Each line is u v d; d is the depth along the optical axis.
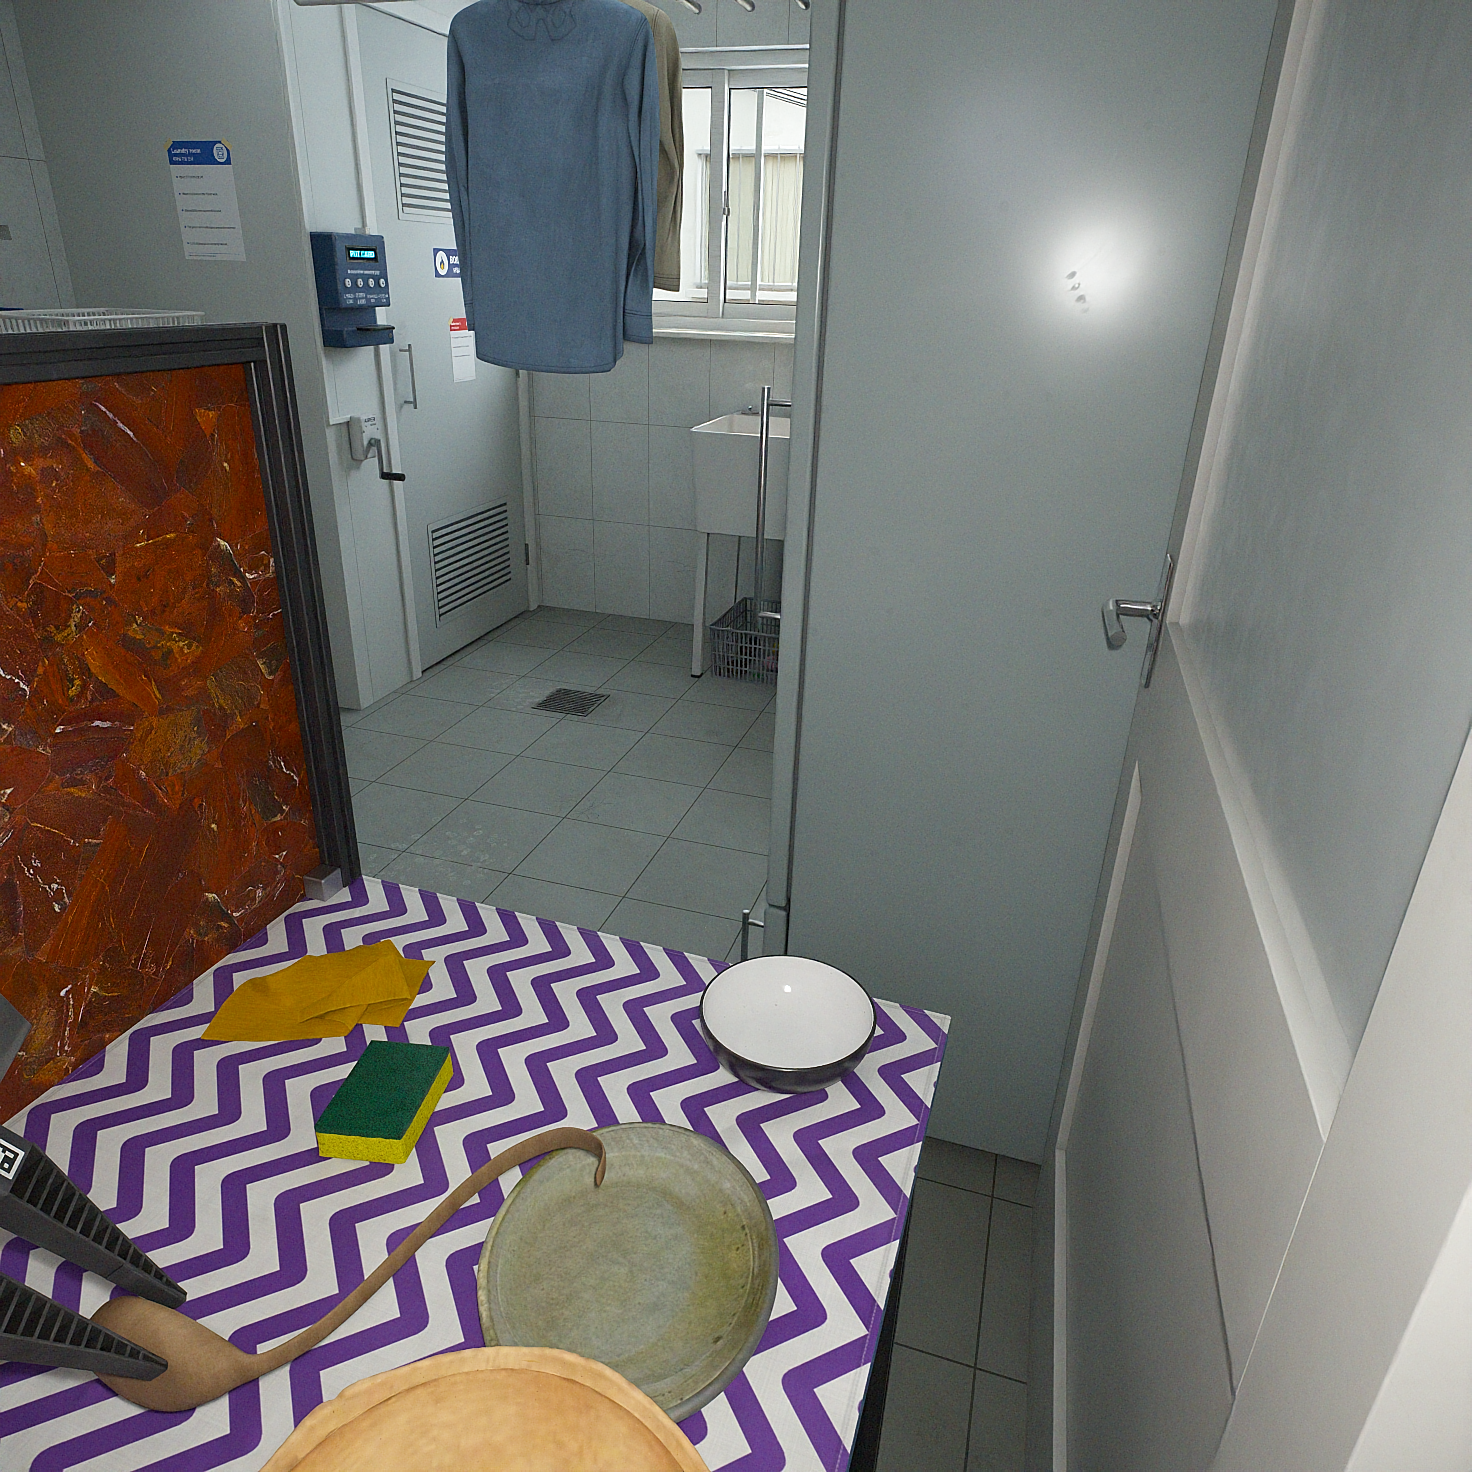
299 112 2.755
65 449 0.773
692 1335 0.665
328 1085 0.861
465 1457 0.522
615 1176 0.777
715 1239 0.731
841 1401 0.631
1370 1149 0.399
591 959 1.027
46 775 0.801
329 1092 0.853
